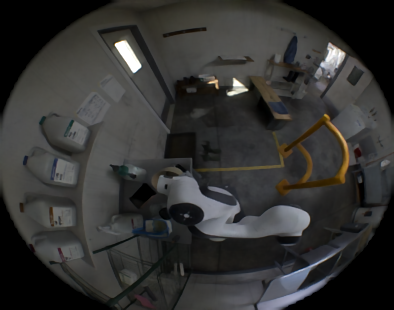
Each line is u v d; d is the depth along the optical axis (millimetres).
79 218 279
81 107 462
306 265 310
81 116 479
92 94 519
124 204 797
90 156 394
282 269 603
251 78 1836
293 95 1940
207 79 1926
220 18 612
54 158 239
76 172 345
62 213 213
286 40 732
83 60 302
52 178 216
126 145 968
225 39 1080
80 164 385
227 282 676
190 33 980
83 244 223
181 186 276
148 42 943
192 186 287
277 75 1703
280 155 1603
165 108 2131
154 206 762
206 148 1623
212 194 255
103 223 551
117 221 527
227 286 581
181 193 236
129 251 653
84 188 337
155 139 1549
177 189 261
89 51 293
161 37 1016
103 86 593
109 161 754
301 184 958
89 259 185
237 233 260
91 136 441
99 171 647
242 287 503
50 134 229
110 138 769
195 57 1548
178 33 959
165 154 1789
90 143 421
